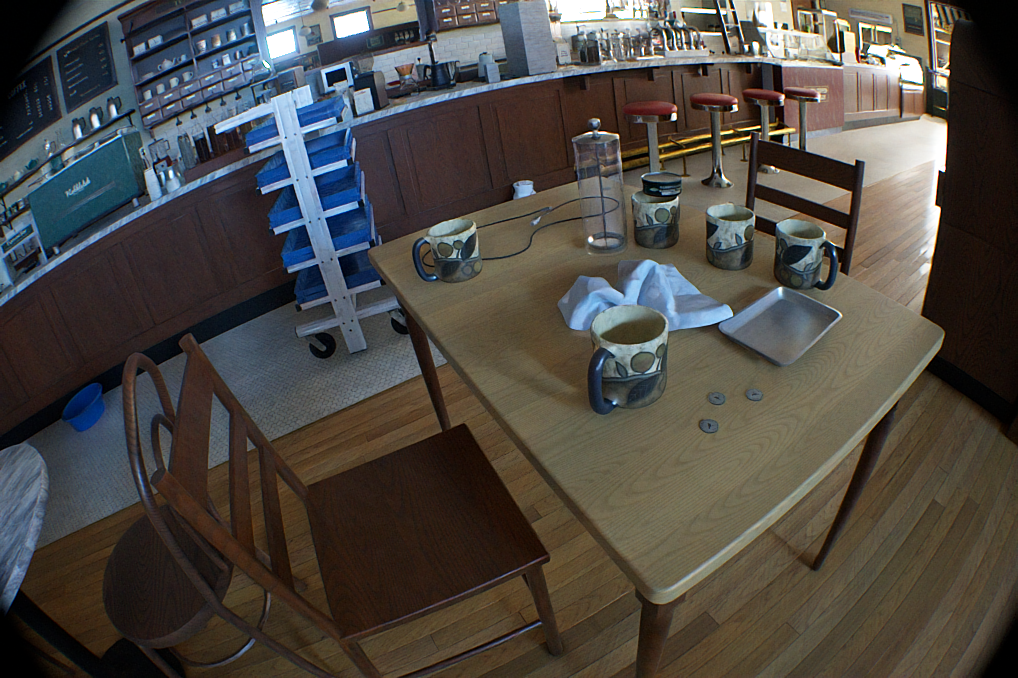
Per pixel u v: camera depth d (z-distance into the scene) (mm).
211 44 3909
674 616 1117
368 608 780
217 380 821
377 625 752
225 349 2599
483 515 921
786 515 1277
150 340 2528
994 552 896
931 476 1210
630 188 1363
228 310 2734
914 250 2374
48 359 2158
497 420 722
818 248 775
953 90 1010
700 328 785
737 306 819
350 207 1999
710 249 925
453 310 947
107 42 3172
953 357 1438
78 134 3394
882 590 985
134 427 633
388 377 2132
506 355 807
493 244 1167
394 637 1179
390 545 888
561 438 644
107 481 1798
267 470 865
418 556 862
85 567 1375
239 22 3943
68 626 1126
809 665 899
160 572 860
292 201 2293
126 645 1087
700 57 3607
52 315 2085
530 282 989
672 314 768
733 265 906
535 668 1068
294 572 1376
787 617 1026
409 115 2749
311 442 1863
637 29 3476
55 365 2201
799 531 1222
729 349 731
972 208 1152
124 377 663
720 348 736
